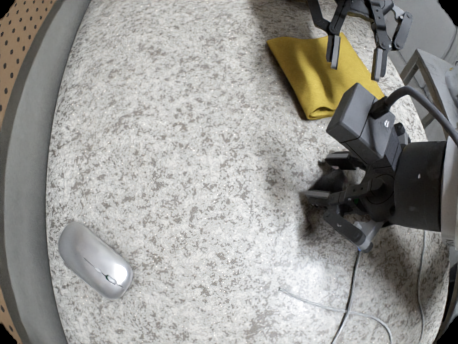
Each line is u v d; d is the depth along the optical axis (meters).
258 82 0.370
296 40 0.371
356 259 0.291
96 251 0.276
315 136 0.342
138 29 0.418
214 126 0.349
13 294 0.184
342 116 0.166
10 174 0.242
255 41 0.398
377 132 0.168
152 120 0.354
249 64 0.381
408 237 0.294
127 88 0.373
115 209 0.316
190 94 0.366
